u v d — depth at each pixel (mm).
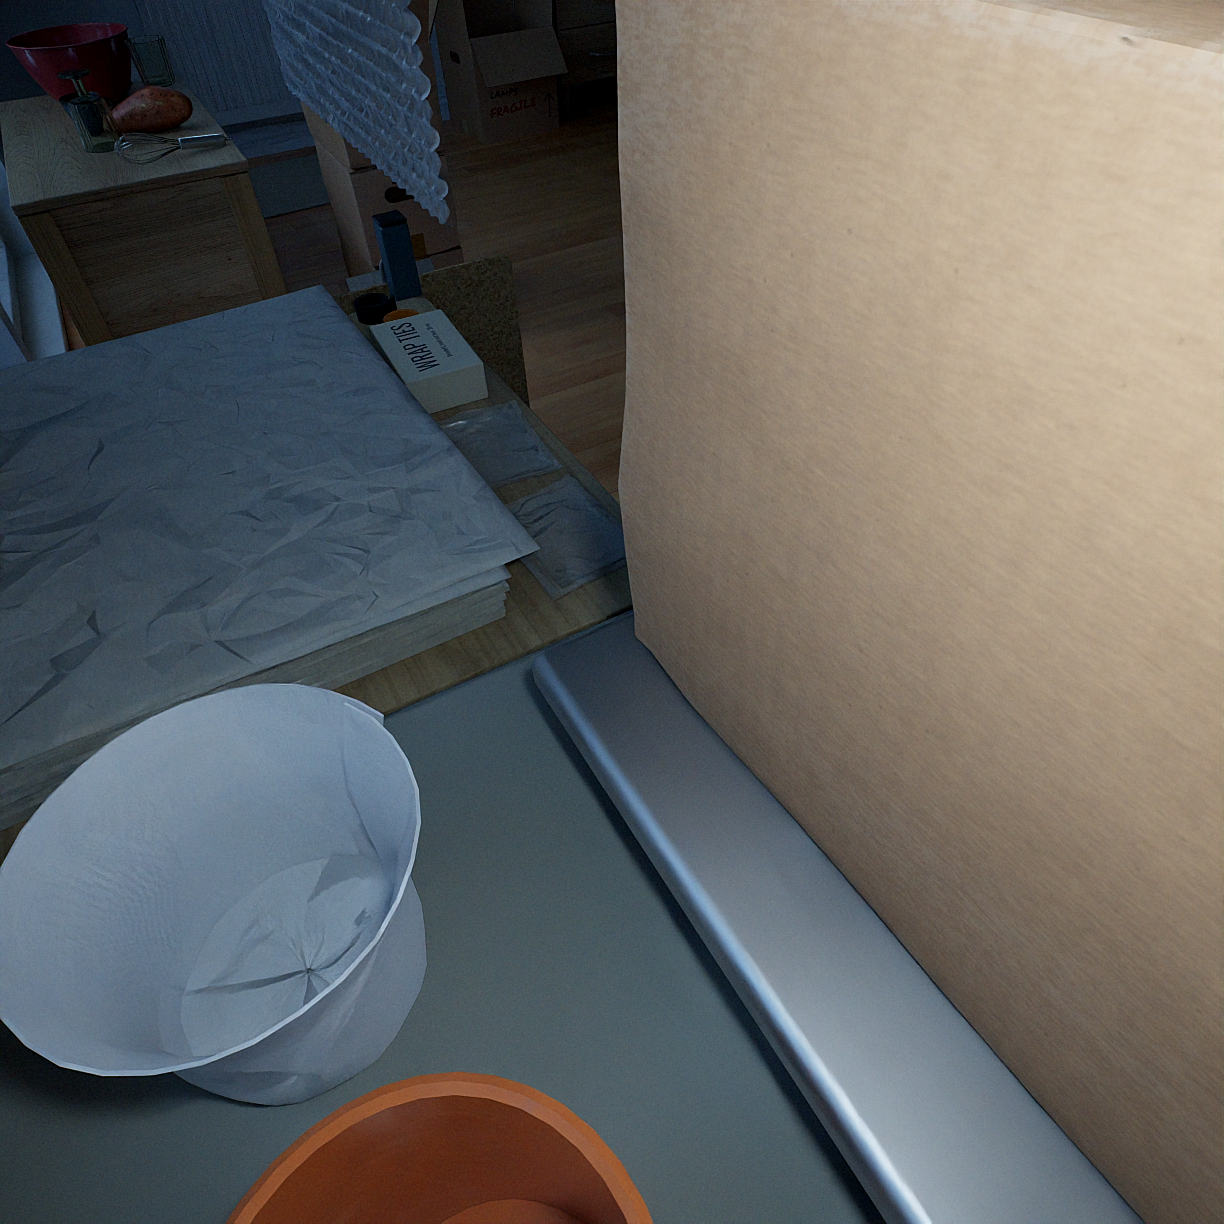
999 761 150
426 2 1665
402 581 432
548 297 2317
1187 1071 145
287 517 474
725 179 151
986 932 181
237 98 3084
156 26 2846
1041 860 152
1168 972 137
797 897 227
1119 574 114
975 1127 188
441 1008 258
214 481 501
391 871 281
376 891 284
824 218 134
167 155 1852
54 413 563
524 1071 245
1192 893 126
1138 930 139
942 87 108
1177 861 126
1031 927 165
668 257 178
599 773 264
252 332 636
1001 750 149
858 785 201
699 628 238
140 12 2807
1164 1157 159
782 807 247
